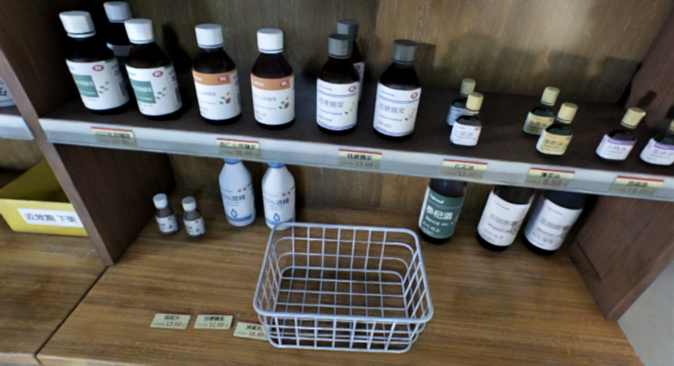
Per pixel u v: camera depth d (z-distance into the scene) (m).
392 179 0.813
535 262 0.747
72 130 0.495
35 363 0.551
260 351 0.560
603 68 0.631
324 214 0.829
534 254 0.765
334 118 0.477
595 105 0.650
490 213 0.724
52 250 0.697
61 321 0.582
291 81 0.471
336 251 0.739
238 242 0.742
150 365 0.533
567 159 0.485
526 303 0.663
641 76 0.614
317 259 0.719
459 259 0.741
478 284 0.692
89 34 0.458
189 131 0.486
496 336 0.605
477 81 0.663
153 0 0.624
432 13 0.600
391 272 0.700
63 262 0.675
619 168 0.474
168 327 0.581
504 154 0.485
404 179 0.811
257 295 0.514
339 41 0.429
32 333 0.564
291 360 0.552
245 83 0.633
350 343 0.575
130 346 0.554
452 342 0.592
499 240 0.737
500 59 0.636
